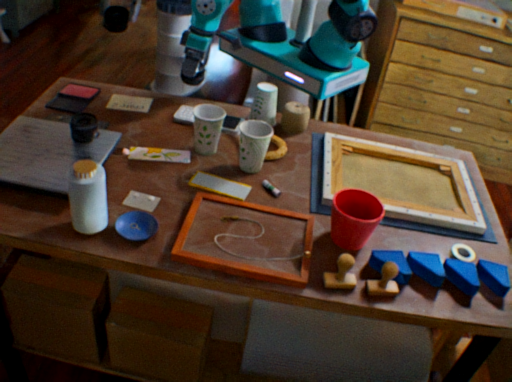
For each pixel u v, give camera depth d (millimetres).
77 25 3886
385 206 1149
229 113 1441
